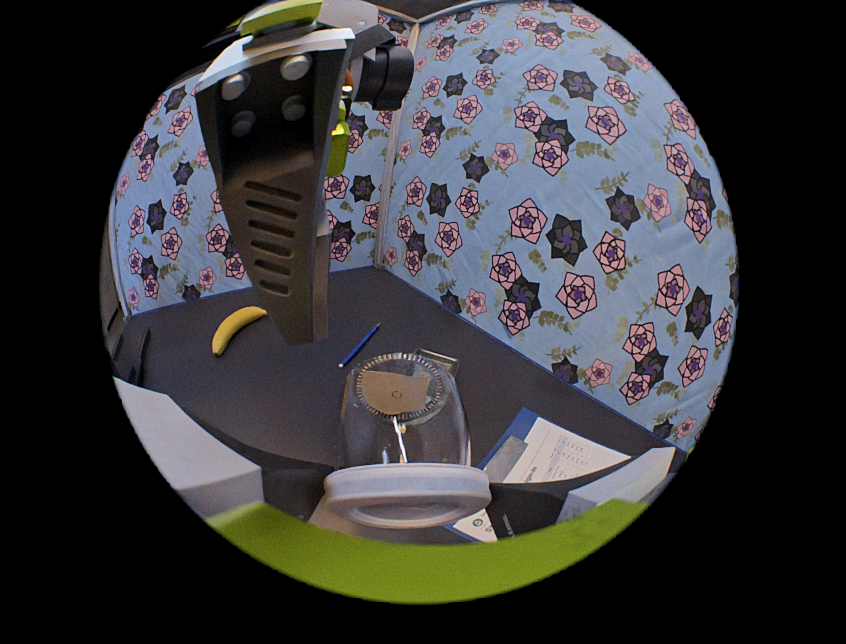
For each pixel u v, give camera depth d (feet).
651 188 0.663
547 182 1.159
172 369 0.709
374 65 0.372
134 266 0.743
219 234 1.386
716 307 0.356
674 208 0.567
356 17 0.250
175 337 0.927
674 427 0.487
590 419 0.929
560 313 1.244
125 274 0.650
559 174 1.088
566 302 1.207
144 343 0.646
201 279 1.370
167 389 0.575
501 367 1.365
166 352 0.776
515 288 1.462
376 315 1.725
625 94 0.535
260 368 1.036
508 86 1.115
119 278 0.571
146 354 0.634
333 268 2.253
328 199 1.947
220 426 0.617
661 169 0.566
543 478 0.636
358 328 1.551
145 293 0.901
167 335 0.896
